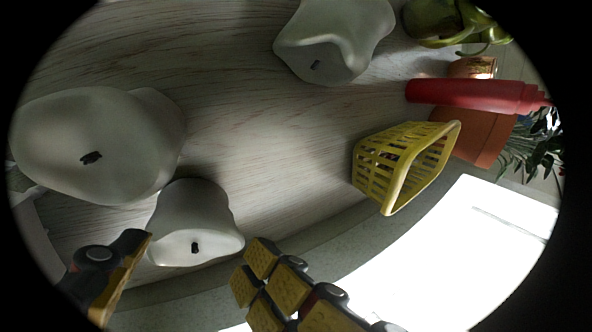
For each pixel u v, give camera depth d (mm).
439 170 250
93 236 111
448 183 330
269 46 106
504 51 417
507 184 261
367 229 264
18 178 57
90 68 61
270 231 235
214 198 124
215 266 231
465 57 203
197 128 119
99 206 105
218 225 93
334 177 234
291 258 68
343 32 62
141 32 64
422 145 134
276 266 66
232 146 141
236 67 106
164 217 83
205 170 140
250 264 74
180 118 100
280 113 144
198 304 161
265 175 174
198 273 217
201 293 179
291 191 207
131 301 153
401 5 123
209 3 70
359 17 60
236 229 102
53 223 84
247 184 170
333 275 194
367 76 165
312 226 299
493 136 181
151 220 92
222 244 101
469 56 177
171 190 116
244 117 132
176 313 144
